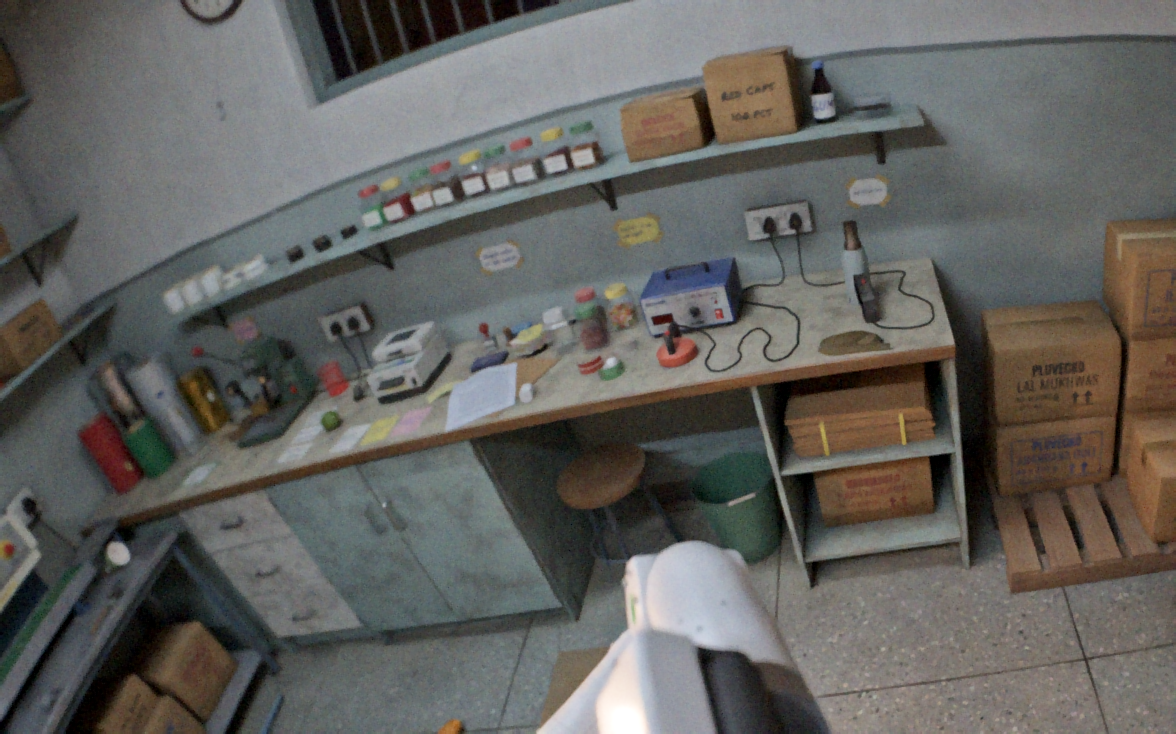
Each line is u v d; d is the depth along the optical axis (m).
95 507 1.797
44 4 0.989
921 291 2.086
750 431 2.644
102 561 1.713
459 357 2.126
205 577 2.053
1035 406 2.313
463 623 2.398
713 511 2.333
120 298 1.740
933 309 1.983
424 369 1.960
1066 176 2.141
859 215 2.157
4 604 1.202
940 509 2.456
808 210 2.124
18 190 1.302
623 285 2.033
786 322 2.011
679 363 1.876
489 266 2.055
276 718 2.112
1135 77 1.939
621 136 1.876
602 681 0.804
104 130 1.349
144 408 1.856
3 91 1.026
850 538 2.386
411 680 2.228
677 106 1.681
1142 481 2.312
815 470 2.106
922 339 1.870
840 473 2.287
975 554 2.490
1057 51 1.872
